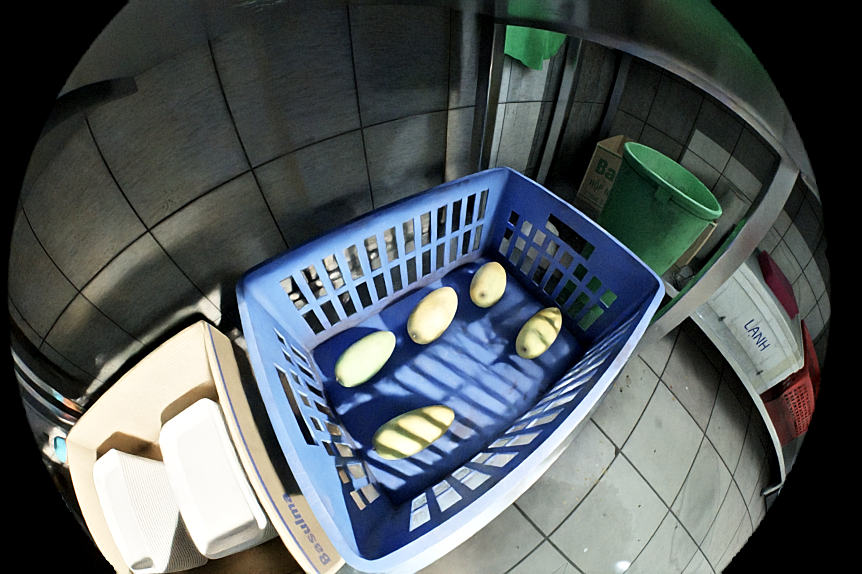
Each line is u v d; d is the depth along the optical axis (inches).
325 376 17.36
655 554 10.50
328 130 14.35
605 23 4.53
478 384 16.98
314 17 8.41
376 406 16.17
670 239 13.47
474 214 19.11
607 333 15.38
